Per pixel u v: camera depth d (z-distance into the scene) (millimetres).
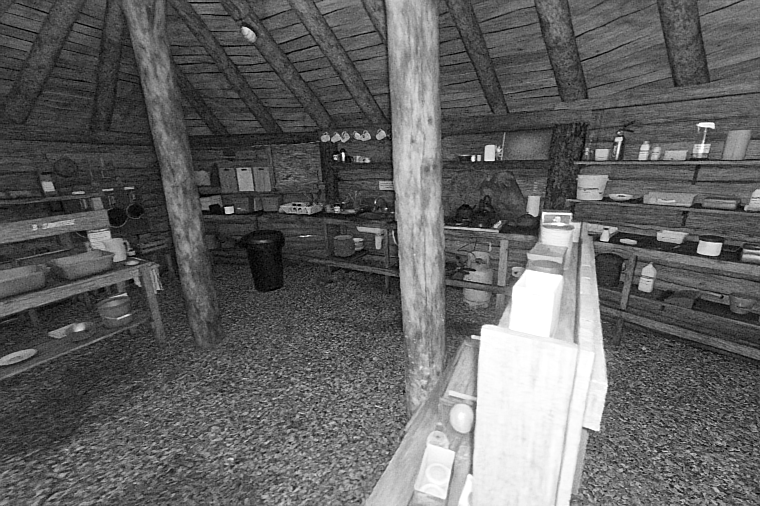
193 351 3097
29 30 2900
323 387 2576
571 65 2690
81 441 2172
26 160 3779
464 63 3139
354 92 3573
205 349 3130
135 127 4740
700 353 2847
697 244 2658
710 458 1930
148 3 2358
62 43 2960
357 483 1837
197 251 2904
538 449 537
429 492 864
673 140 2751
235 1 2801
